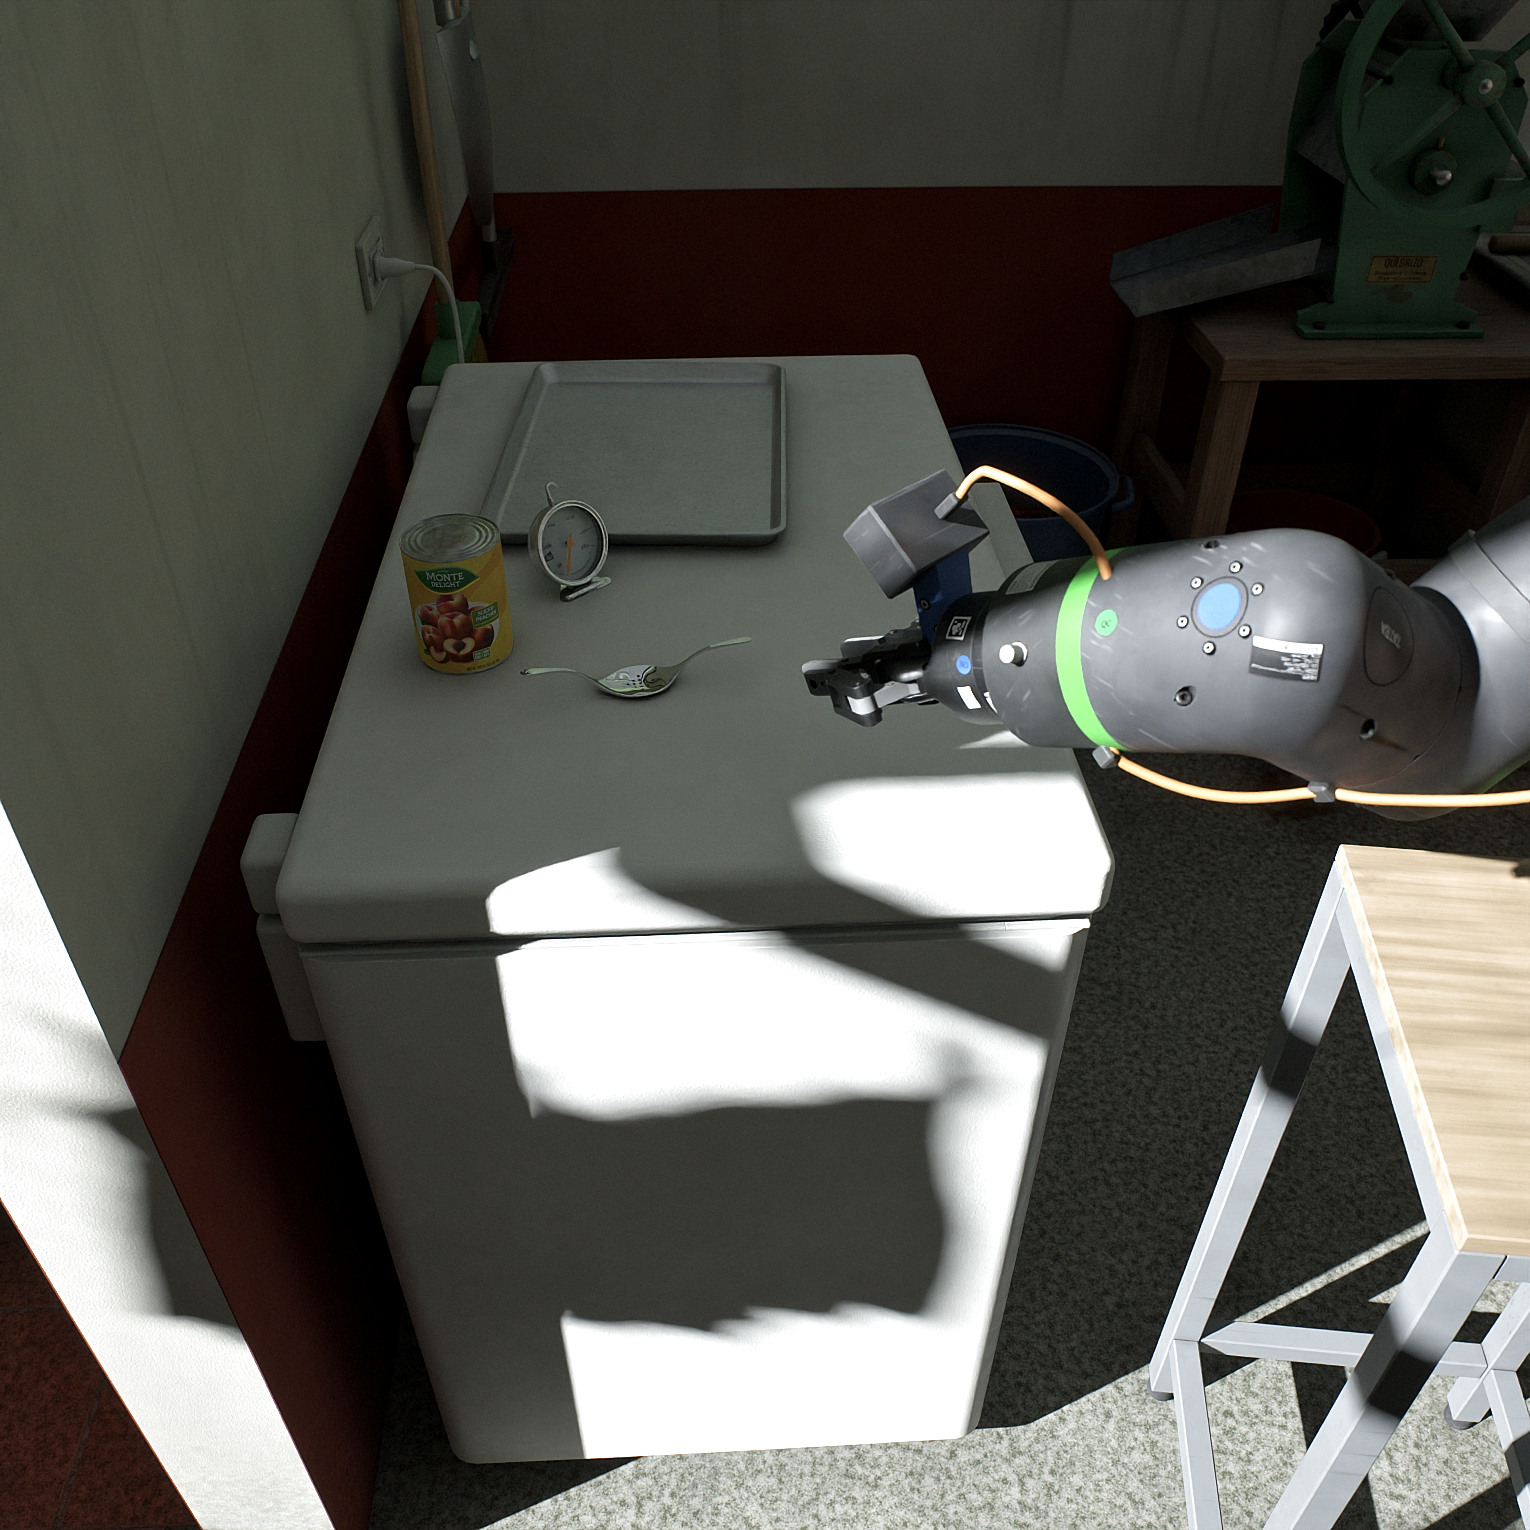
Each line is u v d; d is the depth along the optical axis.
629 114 2.253
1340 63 2.105
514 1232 1.113
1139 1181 1.690
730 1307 1.203
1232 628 0.582
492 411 1.456
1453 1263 0.755
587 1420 1.319
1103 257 2.443
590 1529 1.361
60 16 0.782
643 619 1.124
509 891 0.878
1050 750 0.984
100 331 0.832
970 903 0.906
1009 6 2.180
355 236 1.501
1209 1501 1.252
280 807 1.168
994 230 2.403
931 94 2.258
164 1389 1.070
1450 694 0.617
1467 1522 1.361
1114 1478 1.401
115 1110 0.853
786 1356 1.262
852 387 1.508
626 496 1.296
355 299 1.495
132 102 0.887
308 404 1.297
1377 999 0.903
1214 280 2.116
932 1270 1.183
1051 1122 1.762
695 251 2.398
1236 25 2.214
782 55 2.209
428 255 1.937
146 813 0.884
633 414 1.446
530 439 1.397
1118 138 2.317
